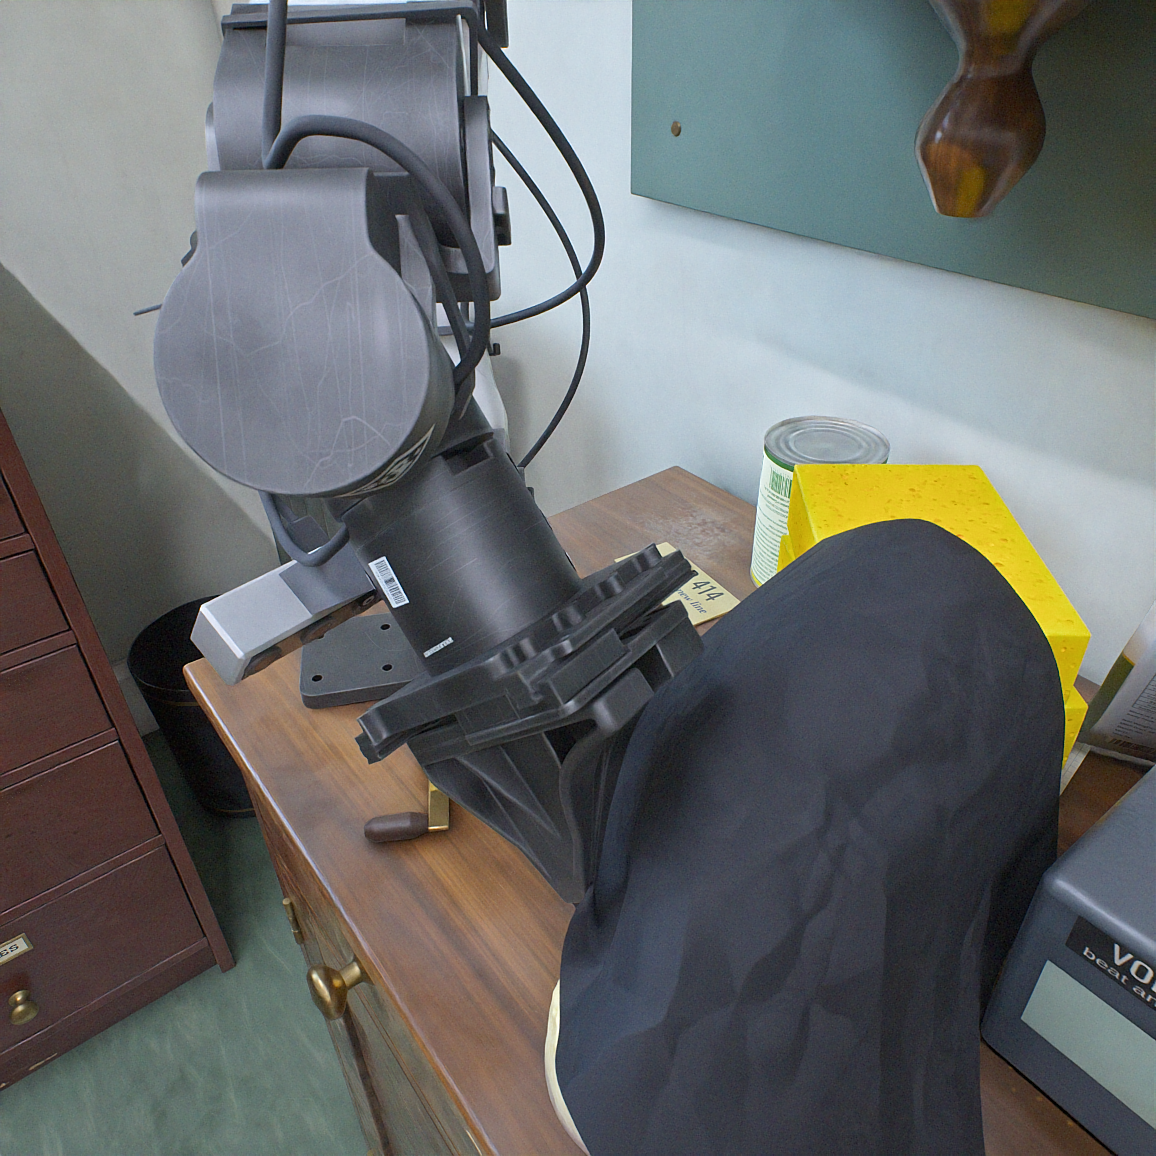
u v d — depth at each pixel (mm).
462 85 275
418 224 221
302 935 670
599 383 840
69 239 1247
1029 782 314
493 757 300
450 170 251
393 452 191
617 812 350
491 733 254
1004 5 347
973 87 376
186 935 1175
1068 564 534
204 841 1435
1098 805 446
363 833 440
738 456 726
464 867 422
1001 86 372
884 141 509
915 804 274
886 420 599
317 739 493
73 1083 1134
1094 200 436
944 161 388
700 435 753
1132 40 401
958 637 283
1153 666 382
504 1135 327
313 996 452
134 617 1545
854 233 545
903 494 462
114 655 1553
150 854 1083
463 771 315
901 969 281
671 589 278
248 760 482
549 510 1004
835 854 264
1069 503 520
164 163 1277
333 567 312
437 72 251
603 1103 249
